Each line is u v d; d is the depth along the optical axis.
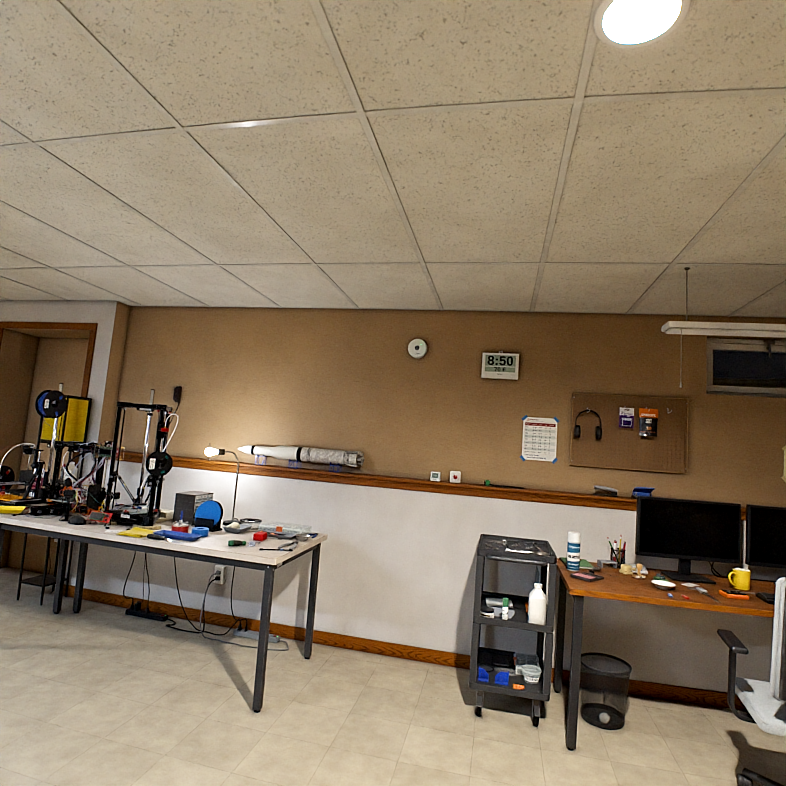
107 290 3.652
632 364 3.206
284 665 2.909
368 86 1.348
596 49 1.156
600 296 2.949
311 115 1.488
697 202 1.800
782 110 1.290
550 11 1.065
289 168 1.801
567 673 2.922
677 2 0.997
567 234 2.162
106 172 1.913
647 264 2.404
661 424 3.104
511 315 3.412
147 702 2.376
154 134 1.634
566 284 2.793
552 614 2.469
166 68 1.326
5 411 4.218
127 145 1.716
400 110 1.433
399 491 3.279
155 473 2.817
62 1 1.119
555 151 1.574
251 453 3.578
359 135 1.573
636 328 3.228
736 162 1.538
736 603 2.209
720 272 2.429
